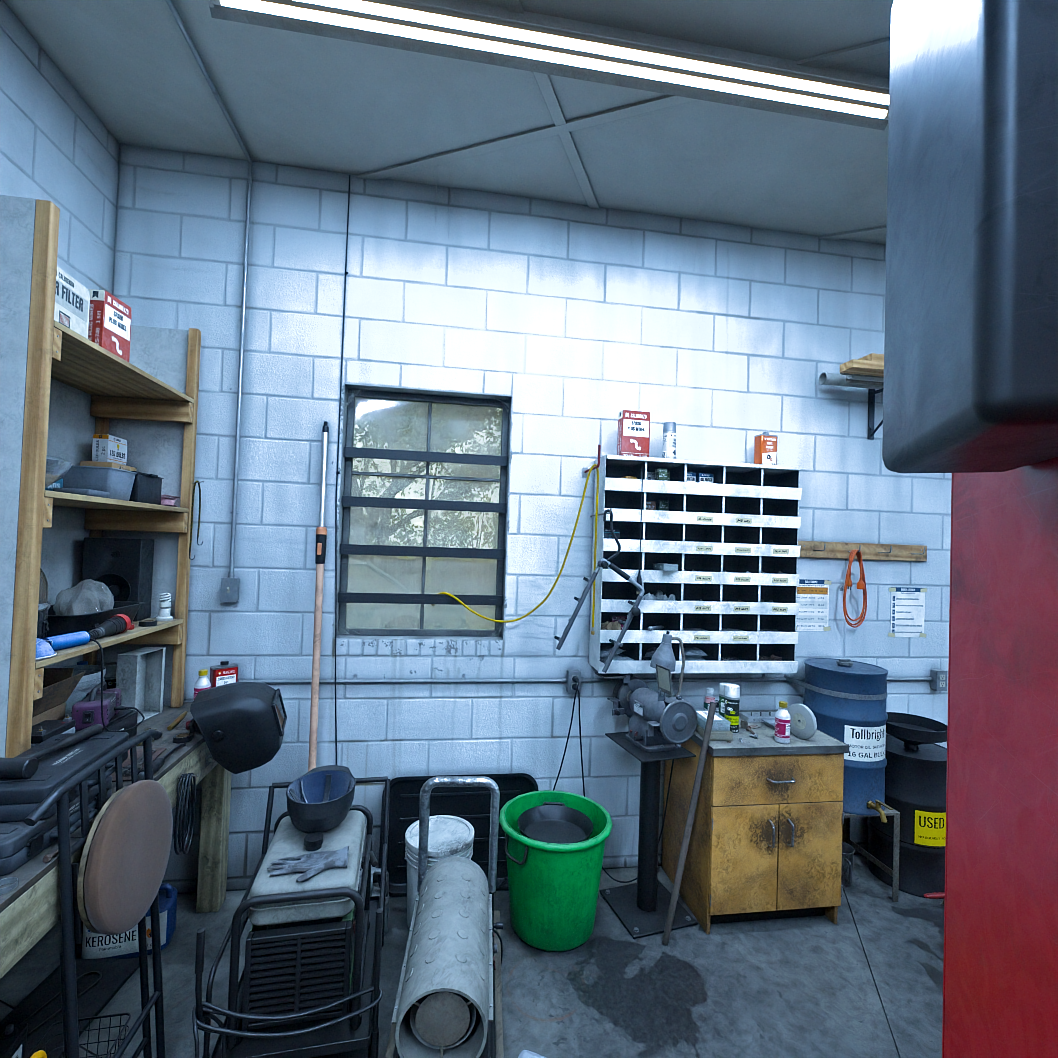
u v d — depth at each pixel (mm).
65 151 2121
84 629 1883
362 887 1640
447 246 2677
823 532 2957
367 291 2612
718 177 2541
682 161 2445
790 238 2958
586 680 2722
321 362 2574
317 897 1454
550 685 2715
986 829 270
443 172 2572
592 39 1823
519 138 2324
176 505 2274
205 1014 1355
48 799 1227
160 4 1800
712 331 2879
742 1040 1809
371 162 2521
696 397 2859
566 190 2672
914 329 221
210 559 2485
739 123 2216
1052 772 217
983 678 278
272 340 2542
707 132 2270
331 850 1650
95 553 2221
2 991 1900
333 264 2589
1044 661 224
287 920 1466
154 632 2319
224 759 1994
